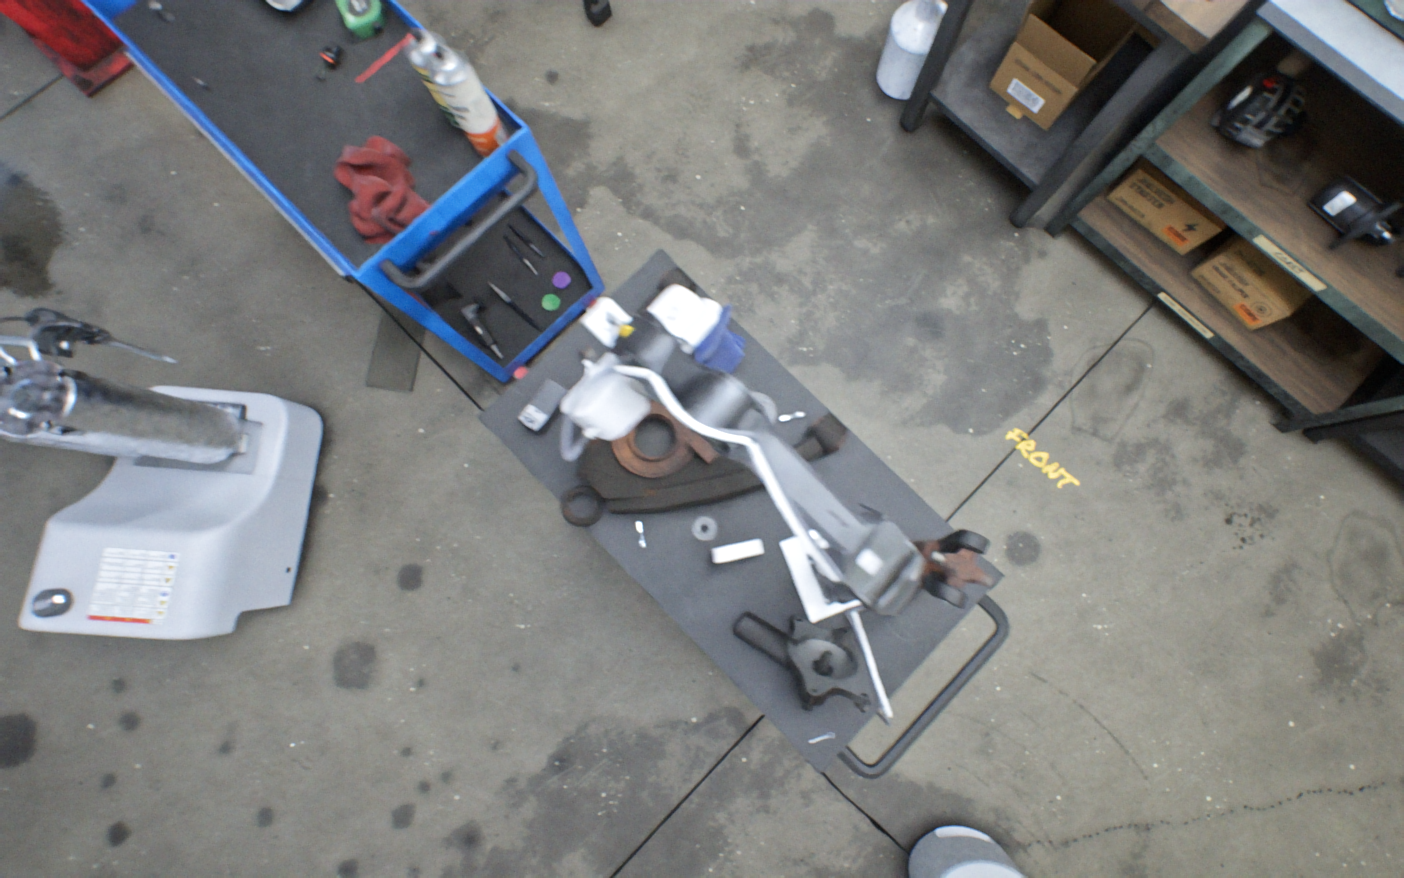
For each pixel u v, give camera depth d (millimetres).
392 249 1196
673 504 1123
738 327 1221
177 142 2195
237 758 1894
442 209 1216
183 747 1899
